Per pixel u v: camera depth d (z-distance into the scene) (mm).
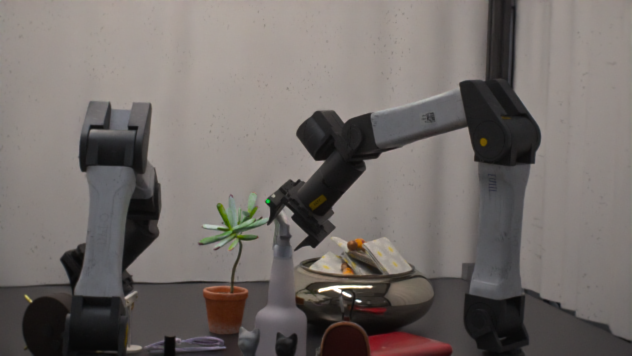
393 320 2834
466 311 2242
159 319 2958
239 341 2365
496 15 3422
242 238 2795
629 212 2893
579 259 3092
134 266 3341
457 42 3466
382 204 3466
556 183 3244
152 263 3341
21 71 3213
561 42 3217
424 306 2875
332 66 3391
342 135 2361
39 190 3260
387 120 2319
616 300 2931
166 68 3296
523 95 3390
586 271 3073
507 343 2248
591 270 3063
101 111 2234
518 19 3421
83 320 2075
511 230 2209
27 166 3240
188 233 3366
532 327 2985
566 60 3202
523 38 3387
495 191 2205
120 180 2160
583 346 2827
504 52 3437
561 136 3226
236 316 2840
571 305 3174
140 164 2182
